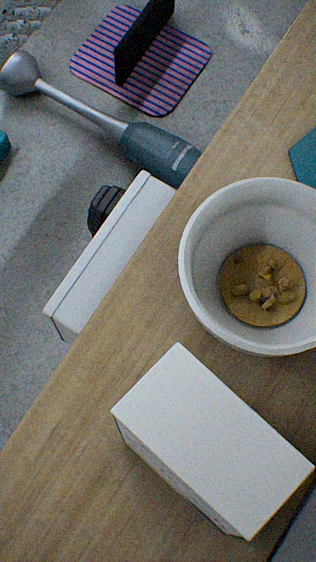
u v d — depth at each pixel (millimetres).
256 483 354
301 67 604
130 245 586
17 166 1013
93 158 1019
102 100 1048
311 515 452
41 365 927
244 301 522
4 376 922
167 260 548
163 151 955
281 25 1096
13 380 920
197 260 507
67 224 987
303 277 531
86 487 496
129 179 1009
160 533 487
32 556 481
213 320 465
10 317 946
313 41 613
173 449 358
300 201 503
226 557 483
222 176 571
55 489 495
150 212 595
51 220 989
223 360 525
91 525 488
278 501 351
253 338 498
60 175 1010
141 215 594
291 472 355
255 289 526
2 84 1009
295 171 568
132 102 1043
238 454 358
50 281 962
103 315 535
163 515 491
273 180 495
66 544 484
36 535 485
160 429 361
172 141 960
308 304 519
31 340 937
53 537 485
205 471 355
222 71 1067
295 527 478
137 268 546
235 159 575
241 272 528
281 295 521
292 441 508
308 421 512
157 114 1038
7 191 1001
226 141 580
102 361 524
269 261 523
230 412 364
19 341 936
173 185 977
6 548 482
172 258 549
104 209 620
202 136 1032
